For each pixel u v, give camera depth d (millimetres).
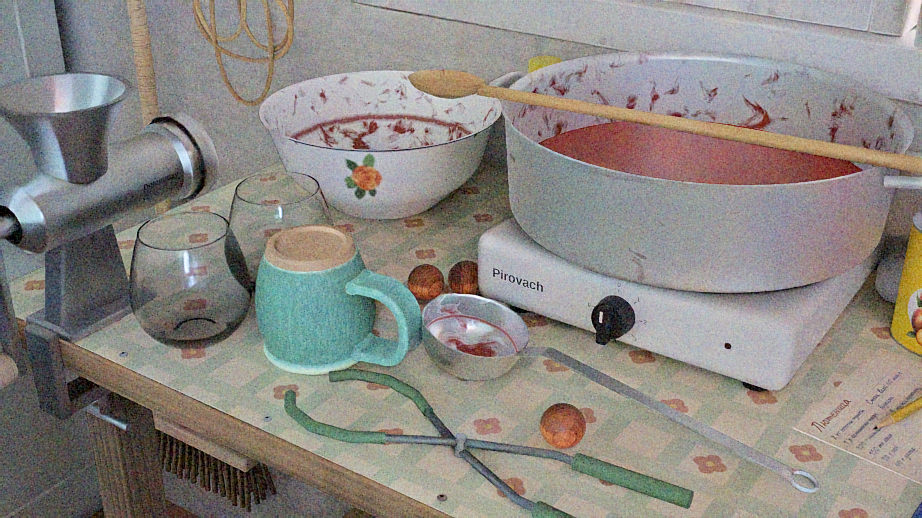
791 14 1012
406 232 1073
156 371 849
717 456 756
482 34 1188
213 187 1544
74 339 882
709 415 799
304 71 1359
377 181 1022
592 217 792
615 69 1018
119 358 865
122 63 1556
